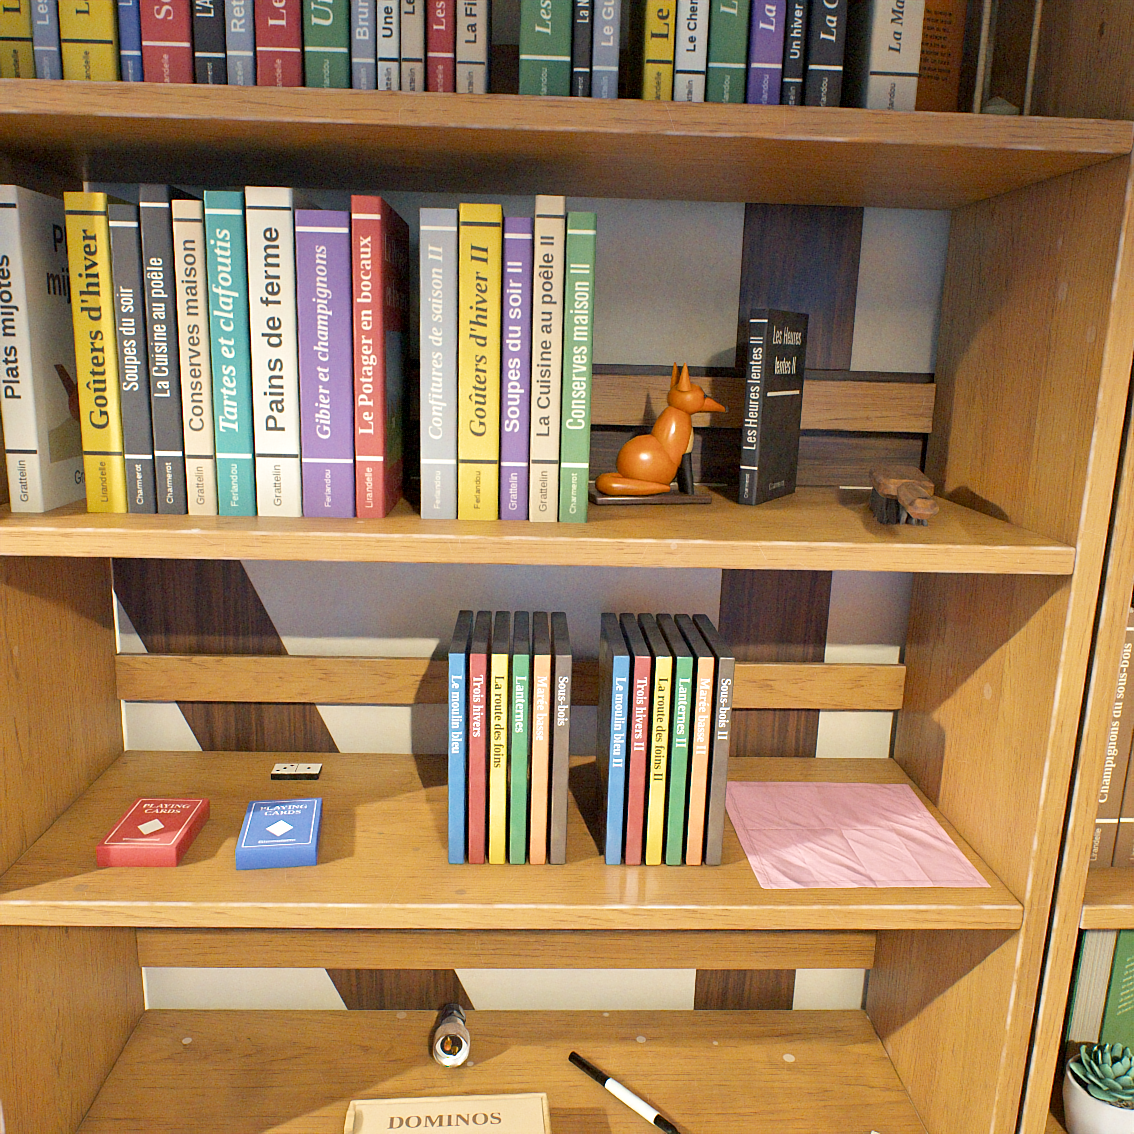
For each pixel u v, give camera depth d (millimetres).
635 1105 990
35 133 708
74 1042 944
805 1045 1096
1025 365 817
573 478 771
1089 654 763
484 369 754
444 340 750
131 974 1083
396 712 1075
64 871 813
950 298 964
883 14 711
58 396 783
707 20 706
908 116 664
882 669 1056
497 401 760
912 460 1033
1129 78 679
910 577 1062
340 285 736
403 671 1038
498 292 742
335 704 1070
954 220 957
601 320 991
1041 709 782
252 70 699
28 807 848
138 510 767
